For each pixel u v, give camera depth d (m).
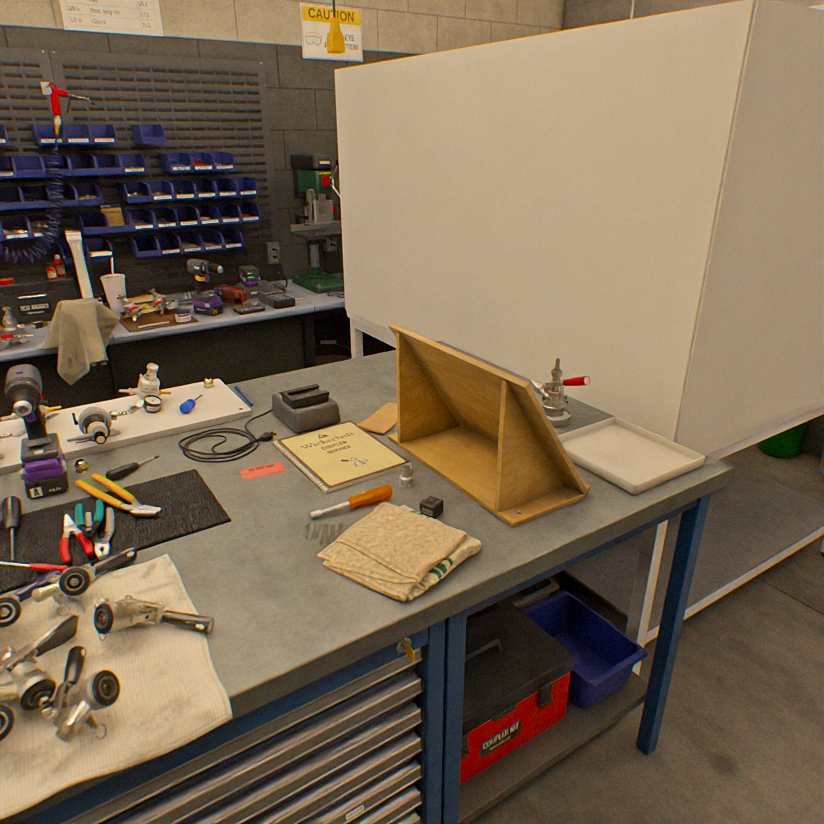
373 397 1.816
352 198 2.732
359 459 1.454
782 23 1.293
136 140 3.012
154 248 3.181
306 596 1.039
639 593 1.854
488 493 1.310
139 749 0.786
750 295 1.573
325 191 3.296
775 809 1.650
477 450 1.486
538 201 1.825
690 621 2.283
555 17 4.147
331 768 1.077
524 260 1.927
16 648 0.933
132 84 2.982
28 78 2.765
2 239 2.748
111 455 1.495
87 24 2.822
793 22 1.311
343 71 2.564
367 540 1.128
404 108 2.271
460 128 2.040
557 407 1.631
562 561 1.184
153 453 1.504
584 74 1.598
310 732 1.038
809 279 1.705
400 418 1.494
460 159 2.074
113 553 1.140
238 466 1.444
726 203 1.394
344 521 1.239
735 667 2.087
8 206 2.720
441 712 1.179
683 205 1.451
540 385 1.672
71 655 0.888
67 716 0.776
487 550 1.151
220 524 1.229
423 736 1.199
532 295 1.932
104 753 0.774
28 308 2.864
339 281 3.538
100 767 0.761
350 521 1.239
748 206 1.442
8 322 2.550
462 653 1.152
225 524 1.231
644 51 1.447
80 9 2.791
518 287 1.976
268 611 1.007
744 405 1.744
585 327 1.781
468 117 1.996
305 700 0.976
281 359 3.309
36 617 0.993
